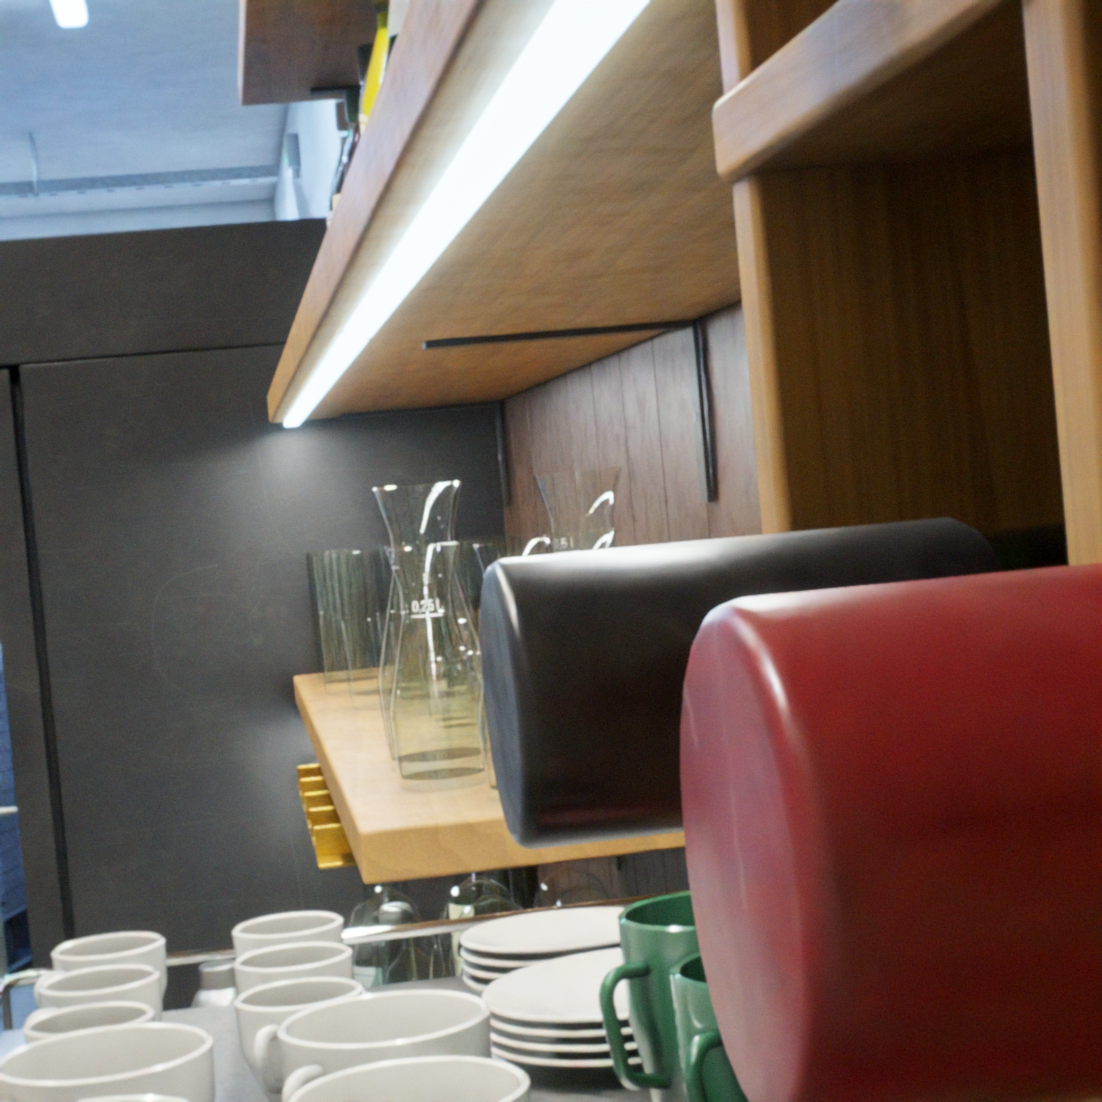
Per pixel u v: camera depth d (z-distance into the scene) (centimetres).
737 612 12.6
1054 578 12.8
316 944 115.0
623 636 22.7
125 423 255.4
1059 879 11.5
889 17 22.4
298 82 244.6
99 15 579.7
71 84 666.7
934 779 11.5
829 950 11.3
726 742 12.8
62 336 254.1
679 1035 82.1
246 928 122.1
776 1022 12.2
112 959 116.6
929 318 29.8
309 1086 84.2
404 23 60.9
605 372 185.1
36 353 253.7
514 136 59.7
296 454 258.6
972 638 12.1
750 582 23.2
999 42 21.5
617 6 44.4
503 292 113.9
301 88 248.3
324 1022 97.5
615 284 115.1
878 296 29.7
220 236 256.7
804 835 11.4
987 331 30.0
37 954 254.9
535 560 23.7
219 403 257.1
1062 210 18.9
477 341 144.5
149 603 256.2
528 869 211.0
